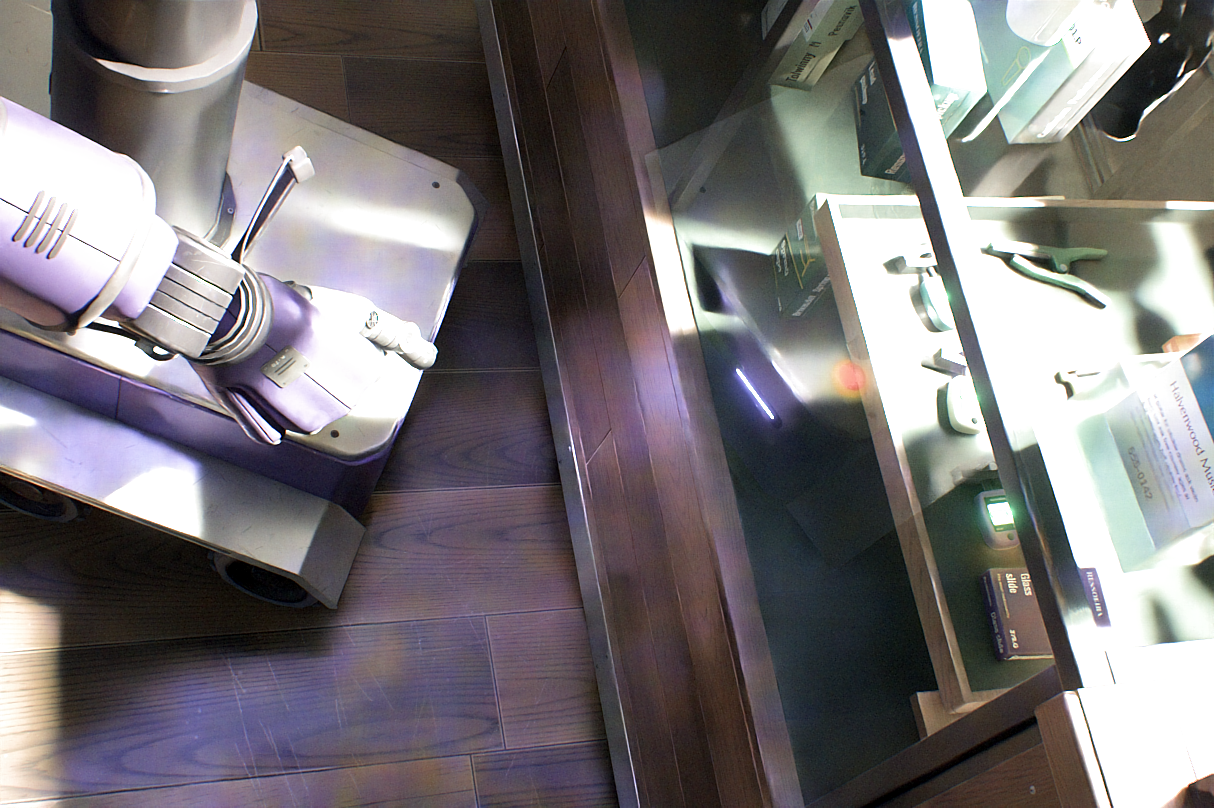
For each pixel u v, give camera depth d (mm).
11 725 1709
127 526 1841
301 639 1845
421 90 2237
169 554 1842
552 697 1906
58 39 1425
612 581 1782
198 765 1749
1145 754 993
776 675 1480
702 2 1822
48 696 1733
